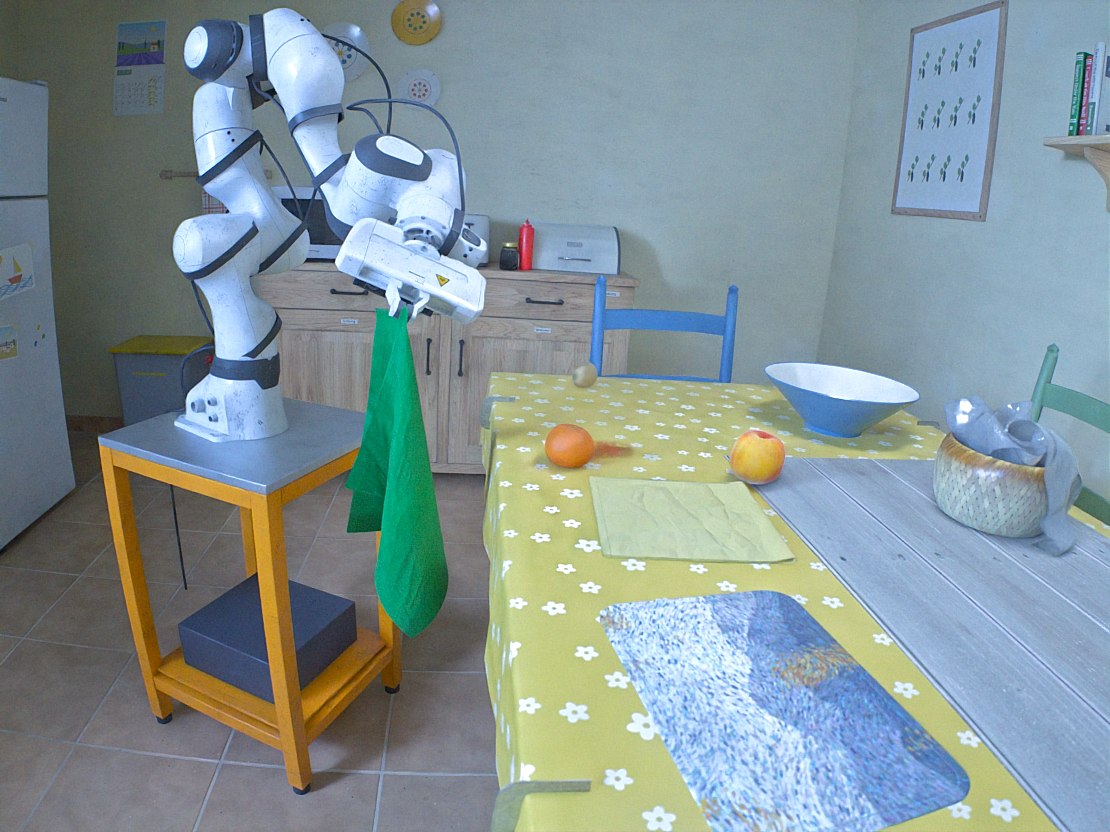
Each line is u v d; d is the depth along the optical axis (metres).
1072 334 1.630
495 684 0.612
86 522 2.068
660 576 0.635
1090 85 1.355
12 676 1.313
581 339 2.556
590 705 0.456
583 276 2.473
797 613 0.581
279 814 1.120
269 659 1.083
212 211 2.578
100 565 1.834
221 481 1.010
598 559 0.659
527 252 2.497
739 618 0.570
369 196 0.930
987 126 1.926
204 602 1.742
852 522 0.776
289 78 0.937
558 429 0.876
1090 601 0.604
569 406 1.160
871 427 1.175
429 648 1.672
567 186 2.790
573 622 0.553
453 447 2.628
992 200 1.944
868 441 1.093
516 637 0.527
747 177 2.853
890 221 2.530
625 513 0.756
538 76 2.643
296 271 2.366
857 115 2.746
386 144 0.912
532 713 0.444
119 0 2.330
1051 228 1.697
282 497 1.023
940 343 2.227
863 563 0.678
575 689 0.472
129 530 1.158
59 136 2.462
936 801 0.367
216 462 1.044
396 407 0.847
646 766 0.402
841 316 2.912
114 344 2.761
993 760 0.400
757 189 2.873
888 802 0.369
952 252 2.156
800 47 2.702
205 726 1.305
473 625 1.786
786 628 0.557
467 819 1.170
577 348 2.569
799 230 2.946
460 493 2.603
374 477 0.928
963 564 0.681
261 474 1.017
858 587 0.629
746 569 0.657
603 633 0.541
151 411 2.560
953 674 0.496
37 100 1.758
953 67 2.068
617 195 2.822
